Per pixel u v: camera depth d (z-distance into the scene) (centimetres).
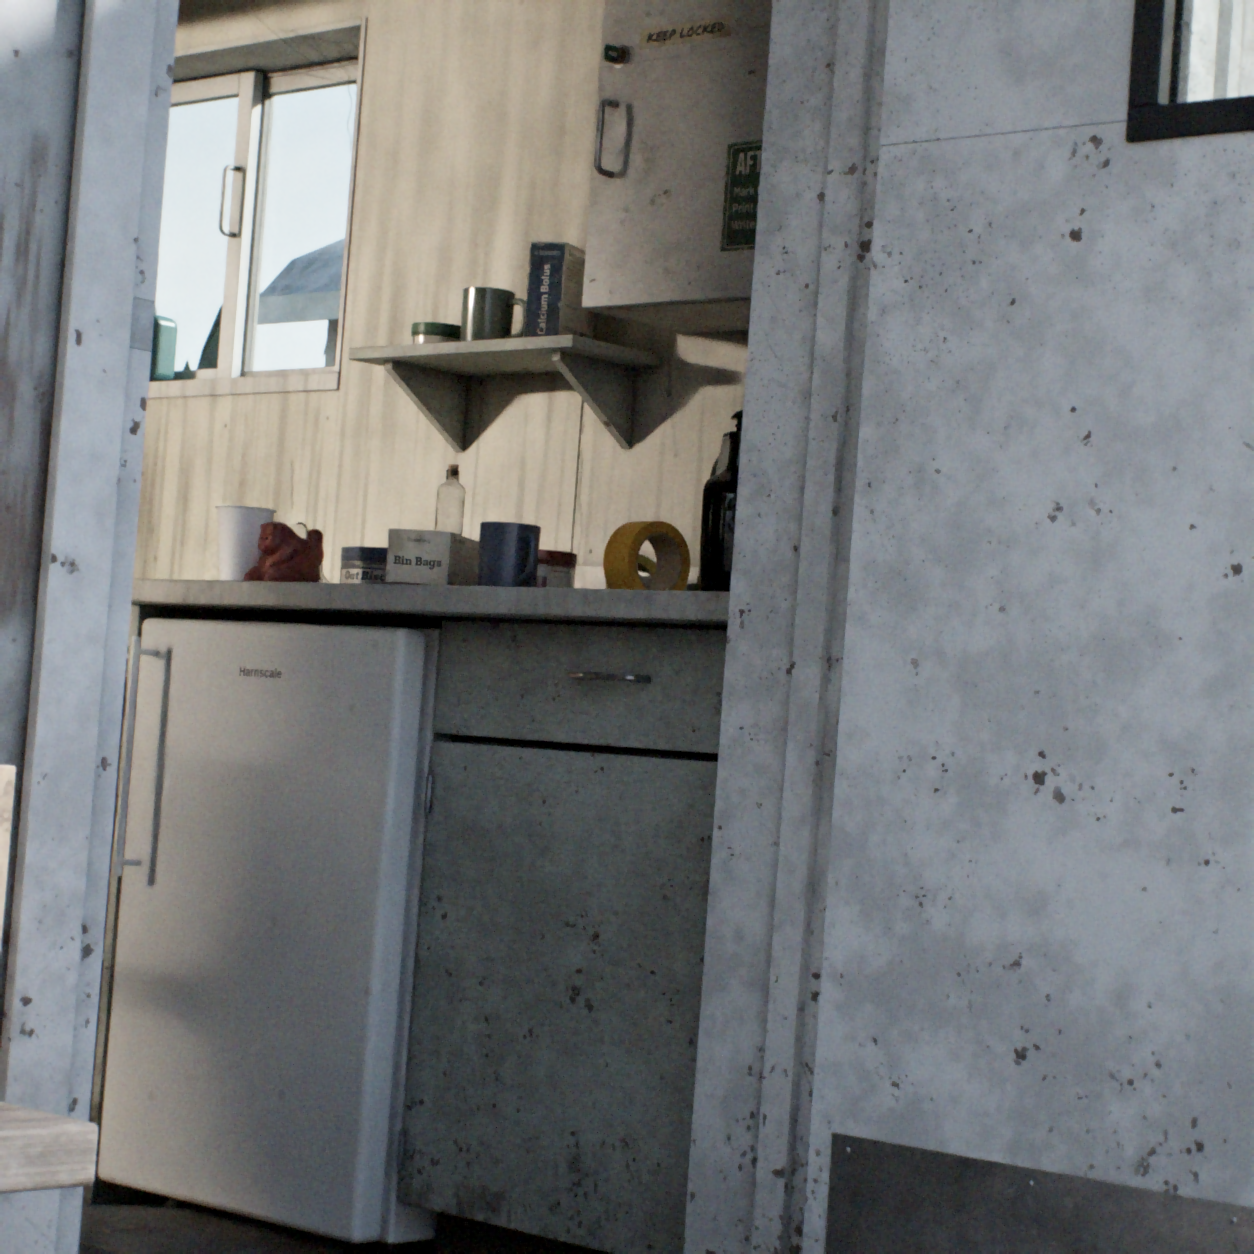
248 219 507.5
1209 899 263.0
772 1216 298.3
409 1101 366.3
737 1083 304.7
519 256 441.5
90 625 219.4
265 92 509.8
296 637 380.3
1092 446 274.9
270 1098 376.5
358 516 461.8
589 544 426.5
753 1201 302.0
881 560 290.0
